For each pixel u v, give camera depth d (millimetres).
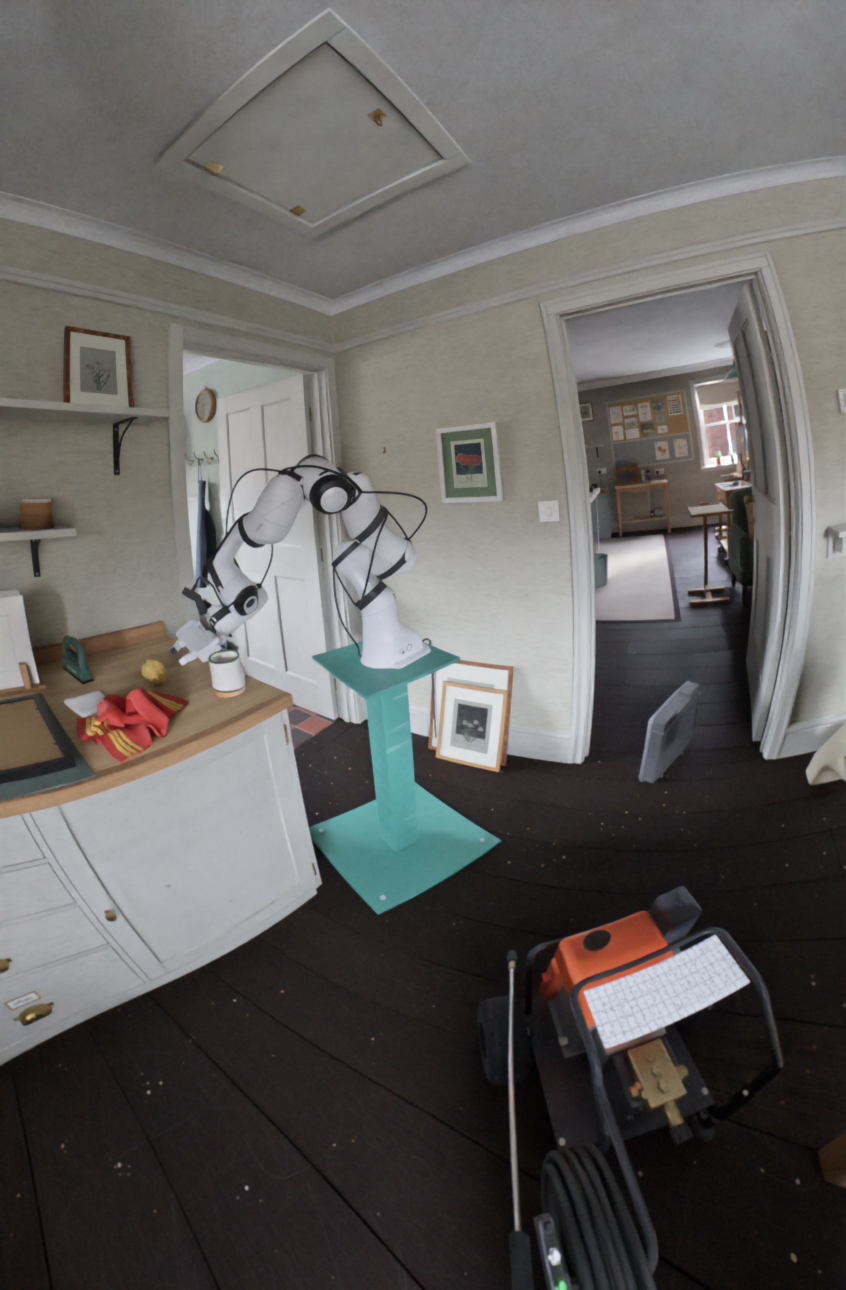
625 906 495
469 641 1745
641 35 649
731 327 1738
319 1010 294
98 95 762
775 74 592
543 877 753
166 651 1136
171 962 349
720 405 5046
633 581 3535
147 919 405
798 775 617
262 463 2457
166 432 1473
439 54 798
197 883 550
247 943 545
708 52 628
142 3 550
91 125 852
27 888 265
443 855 958
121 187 1137
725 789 803
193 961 388
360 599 1177
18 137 793
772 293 1082
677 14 548
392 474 2065
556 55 771
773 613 1120
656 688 1726
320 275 1988
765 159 977
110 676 923
